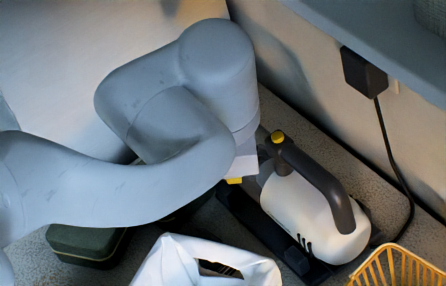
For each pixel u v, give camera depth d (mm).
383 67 653
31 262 1326
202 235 1257
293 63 1363
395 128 1208
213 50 844
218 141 806
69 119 1345
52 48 1264
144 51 1362
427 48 638
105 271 1287
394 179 1301
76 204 753
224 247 1088
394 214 1247
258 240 1266
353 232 1141
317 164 1118
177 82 843
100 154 1416
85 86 1331
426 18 644
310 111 1414
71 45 1280
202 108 828
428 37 645
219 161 812
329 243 1135
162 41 1373
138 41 1346
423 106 1113
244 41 849
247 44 850
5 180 713
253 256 1070
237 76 842
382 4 680
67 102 1327
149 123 816
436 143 1139
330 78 1286
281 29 1328
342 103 1300
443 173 1169
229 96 861
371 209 1261
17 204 717
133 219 780
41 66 1268
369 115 1250
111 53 1328
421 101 1110
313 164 1117
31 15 1217
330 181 1095
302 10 709
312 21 705
